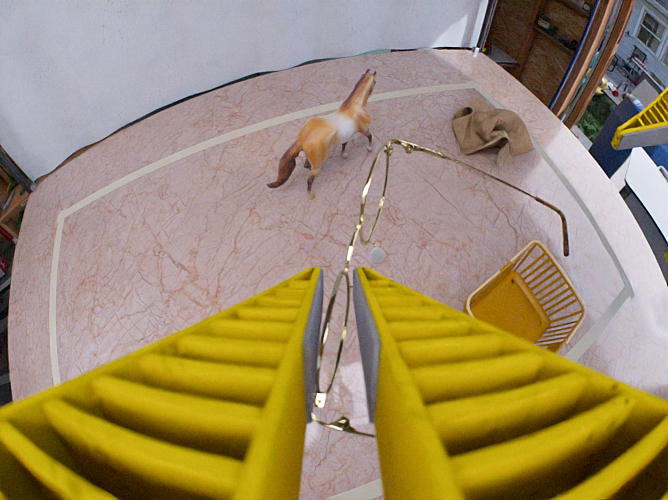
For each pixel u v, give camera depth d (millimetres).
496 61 1237
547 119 609
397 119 568
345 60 694
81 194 503
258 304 65
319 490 277
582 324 359
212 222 456
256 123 567
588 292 384
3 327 1110
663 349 301
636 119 74
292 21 563
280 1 499
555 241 433
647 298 364
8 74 256
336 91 617
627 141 80
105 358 345
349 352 363
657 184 530
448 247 430
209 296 398
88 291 396
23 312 366
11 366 304
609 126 1143
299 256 426
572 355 337
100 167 538
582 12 669
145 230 452
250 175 499
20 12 158
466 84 654
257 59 637
